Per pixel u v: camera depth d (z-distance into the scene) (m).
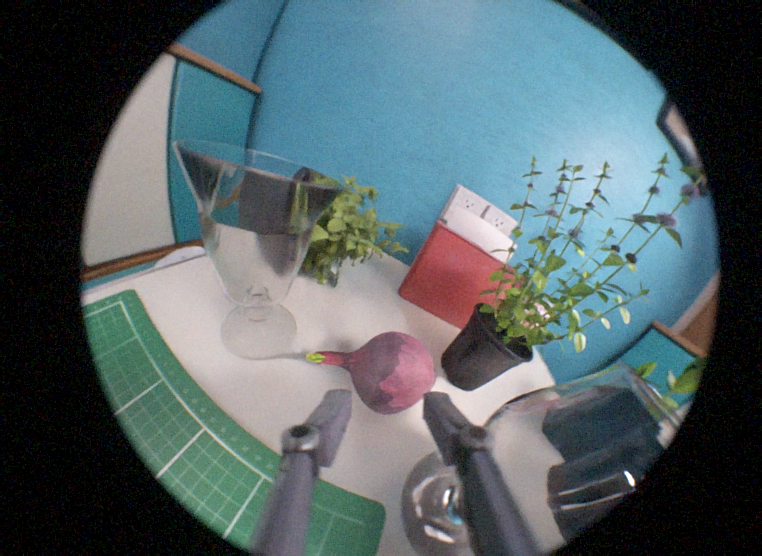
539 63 0.207
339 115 0.360
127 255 0.198
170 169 0.242
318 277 0.212
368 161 0.394
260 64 0.319
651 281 0.284
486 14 0.183
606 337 0.386
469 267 0.257
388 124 0.350
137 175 0.170
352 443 0.094
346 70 0.307
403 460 0.095
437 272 0.272
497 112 0.284
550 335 0.139
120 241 0.173
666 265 0.251
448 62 0.260
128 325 0.054
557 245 0.353
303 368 0.127
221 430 0.058
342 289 0.249
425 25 0.226
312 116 0.372
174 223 0.309
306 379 0.121
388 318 0.244
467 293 0.272
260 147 0.438
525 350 0.163
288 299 0.182
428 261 0.269
